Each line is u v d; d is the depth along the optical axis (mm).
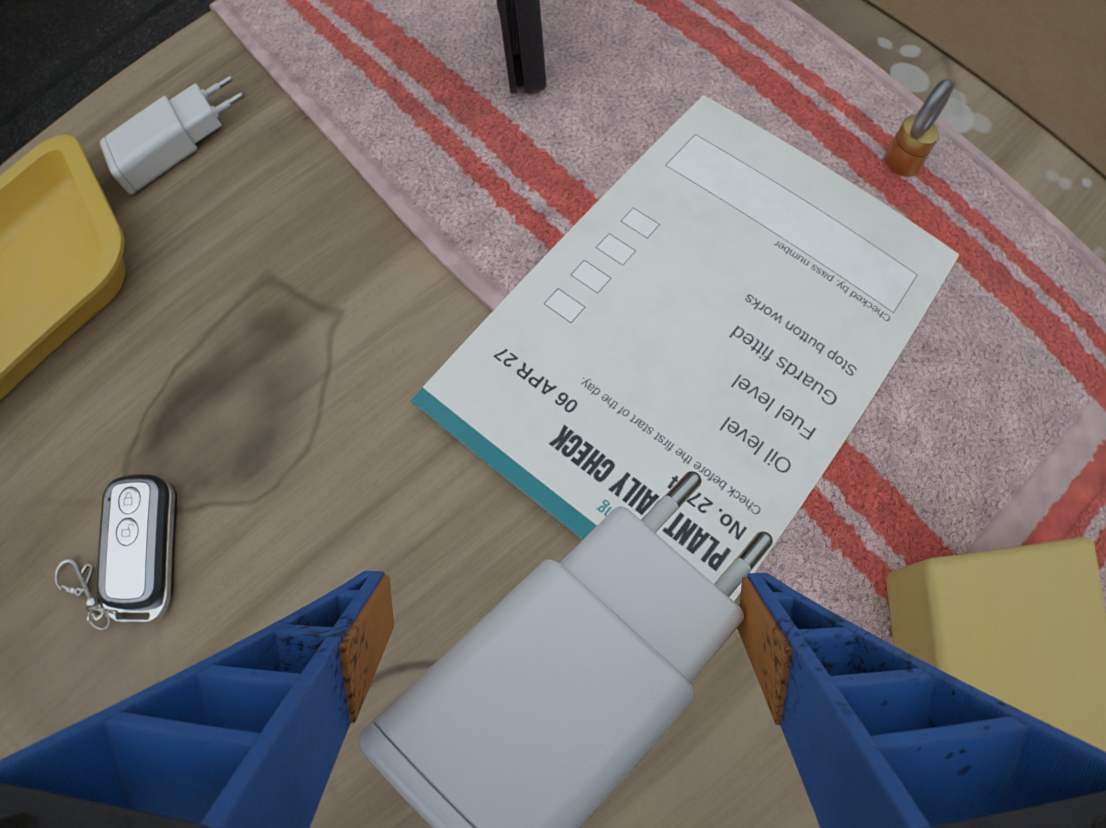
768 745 239
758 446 271
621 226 307
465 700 105
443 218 314
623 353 286
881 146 325
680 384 281
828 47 350
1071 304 293
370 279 309
